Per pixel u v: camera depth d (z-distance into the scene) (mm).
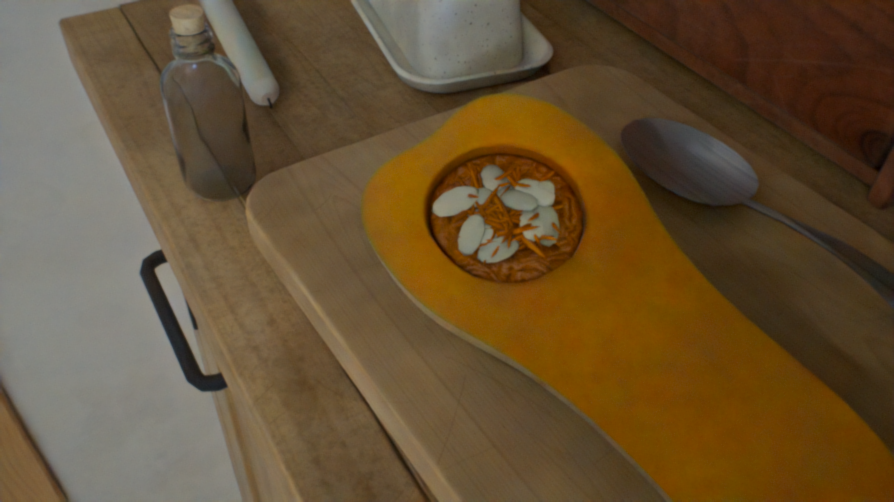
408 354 330
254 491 900
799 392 271
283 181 411
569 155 330
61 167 650
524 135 337
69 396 807
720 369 278
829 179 456
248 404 337
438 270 311
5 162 623
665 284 296
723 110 506
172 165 451
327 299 352
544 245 314
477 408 311
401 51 538
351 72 528
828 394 270
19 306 711
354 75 526
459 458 295
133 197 702
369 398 329
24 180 641
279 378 344
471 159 341
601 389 280
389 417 315
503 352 291
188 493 1010
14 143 618
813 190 449
